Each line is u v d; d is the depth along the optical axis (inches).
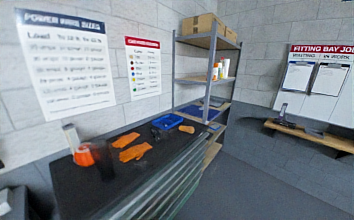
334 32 37.11
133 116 41.84
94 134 33.01
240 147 77.64
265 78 58.46
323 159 48.12
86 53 26.53
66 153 28.55
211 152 78.84
